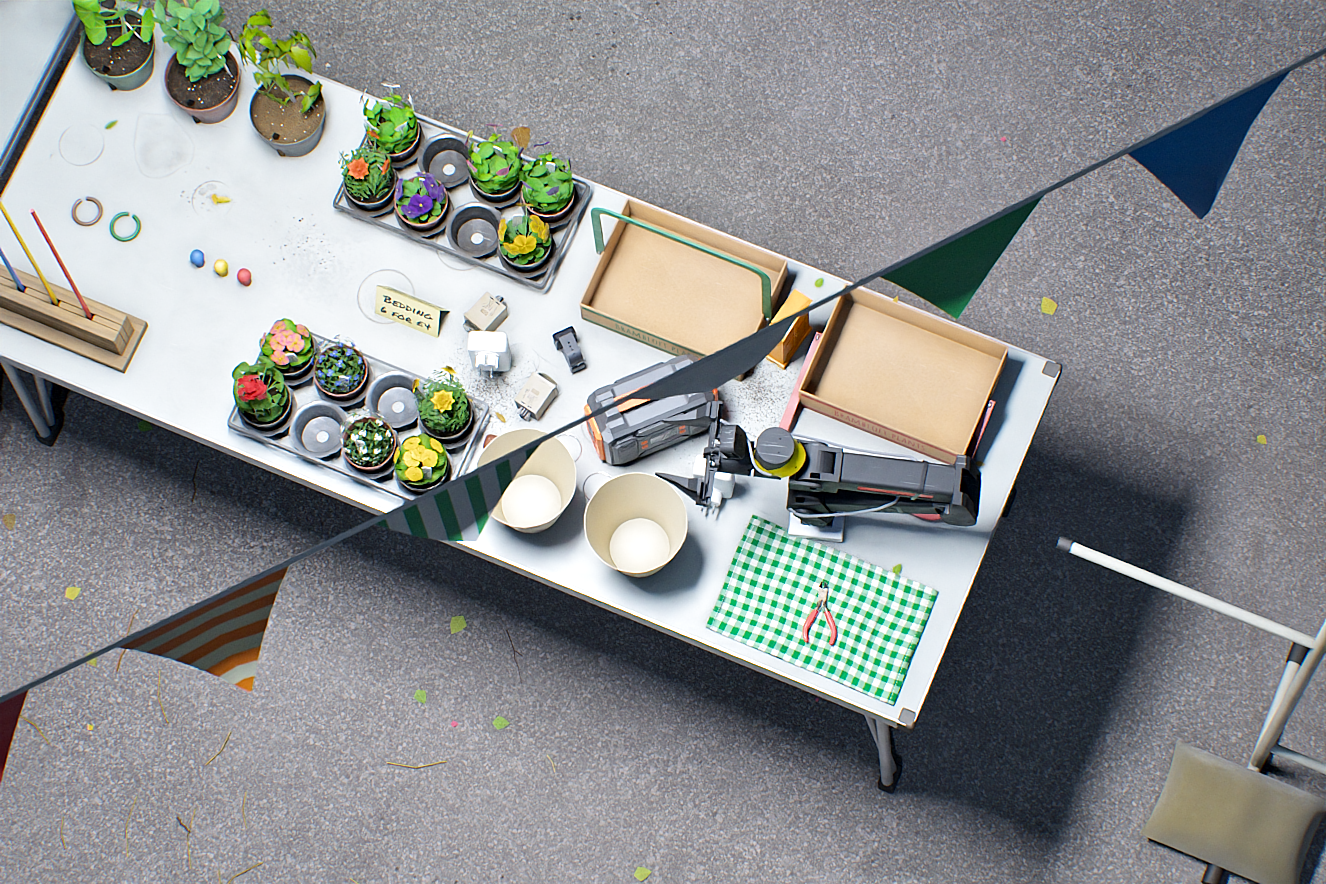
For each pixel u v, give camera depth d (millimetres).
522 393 6067
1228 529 6715
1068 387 6814
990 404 6004
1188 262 6881
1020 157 6962
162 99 6311
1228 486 6741
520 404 6066
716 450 5751
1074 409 6800
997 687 6640
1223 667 6634
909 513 5867
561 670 6684
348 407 6120
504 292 6173
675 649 6687
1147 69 7008
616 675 6677
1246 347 6824
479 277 6184
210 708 6689
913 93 7012
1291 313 6841
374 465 6009
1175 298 6860
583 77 7052
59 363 6166
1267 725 6566
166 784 6648
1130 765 6584
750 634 5965
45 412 6732
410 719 6667
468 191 6233
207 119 6258
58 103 6317
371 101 6293
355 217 6227
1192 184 3829
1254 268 6872
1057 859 6537
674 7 7090
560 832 6590
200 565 6775
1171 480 6749
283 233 6223
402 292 6166
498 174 6047
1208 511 6727
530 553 6027
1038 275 6886
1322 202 6908
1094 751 6595
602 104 7032
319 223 6226
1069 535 6724
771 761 6614
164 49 6340
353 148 6267
